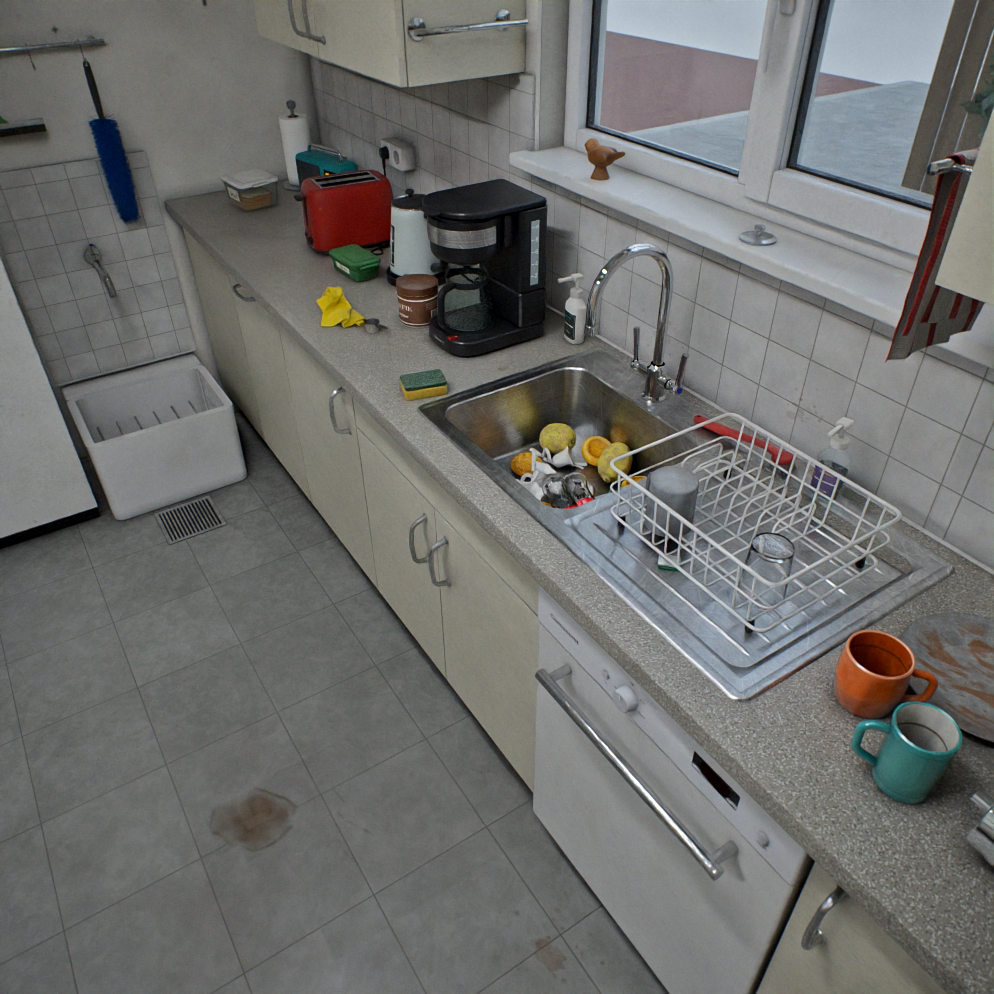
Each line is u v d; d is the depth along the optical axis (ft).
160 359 10.350
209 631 8.077
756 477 4.664
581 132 6.395
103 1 8.195
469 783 6.706
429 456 5.252
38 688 7.522
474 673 6.276
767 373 5.210
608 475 5.826
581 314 6.333
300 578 8.678
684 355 5.375
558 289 6.848
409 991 5.458
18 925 5.820
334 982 5.506
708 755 3.763
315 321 6.857
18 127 8.173
